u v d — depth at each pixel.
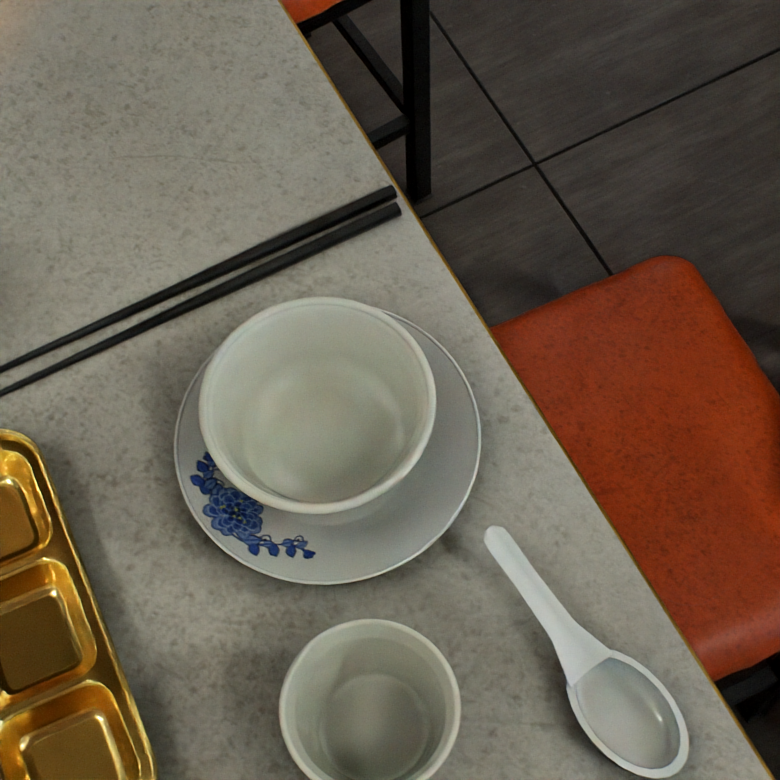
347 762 0.636
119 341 0.735
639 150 1.670
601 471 1.021
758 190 1.641
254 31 0.820
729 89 1.702
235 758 0.646
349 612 0.673
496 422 0.711
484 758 0.642
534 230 1.629
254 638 0.669
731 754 0.639
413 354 0.666
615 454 1.026
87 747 0.650
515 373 0.723
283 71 0.807
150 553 0.689
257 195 0.773
